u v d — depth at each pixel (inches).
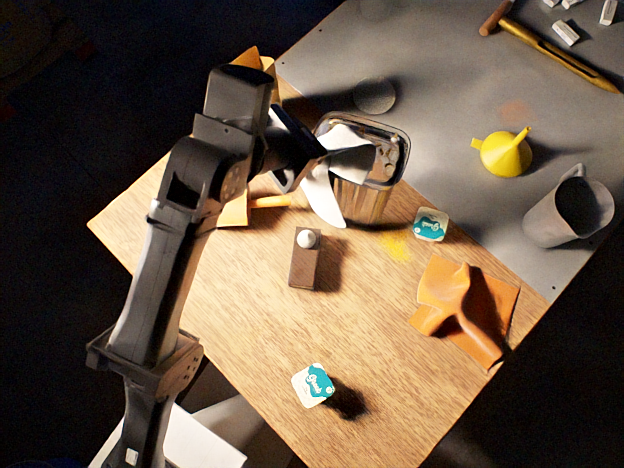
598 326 65.55
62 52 75.88
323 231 36.23
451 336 33.54
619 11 41.97
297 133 22.13
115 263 69.85
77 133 76.76
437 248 35.62
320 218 36.56
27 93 79.33
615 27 41.45
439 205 36.68
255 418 54.16
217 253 35.87
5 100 75.93
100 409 63.59
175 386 20.04
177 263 17.31
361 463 31.20
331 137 26.49
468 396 32.34
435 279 34.77
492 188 37.02
